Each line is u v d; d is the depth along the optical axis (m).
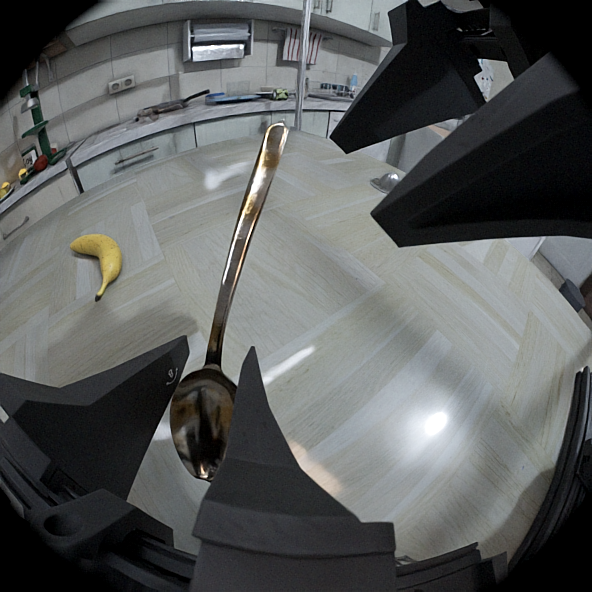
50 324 0.201
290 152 0.566
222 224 0.334
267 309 0.244
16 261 0.274
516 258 0.356
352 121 0.074
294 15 0.651
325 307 0.249
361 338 0.228
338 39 1.007
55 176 0.432
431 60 0.051
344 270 0.286
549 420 0.151
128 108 0.759
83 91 0.514
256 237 0.317
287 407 0.183
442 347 0.223
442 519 0.112
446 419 0.174
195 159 0.530
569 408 0.152
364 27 0.752
